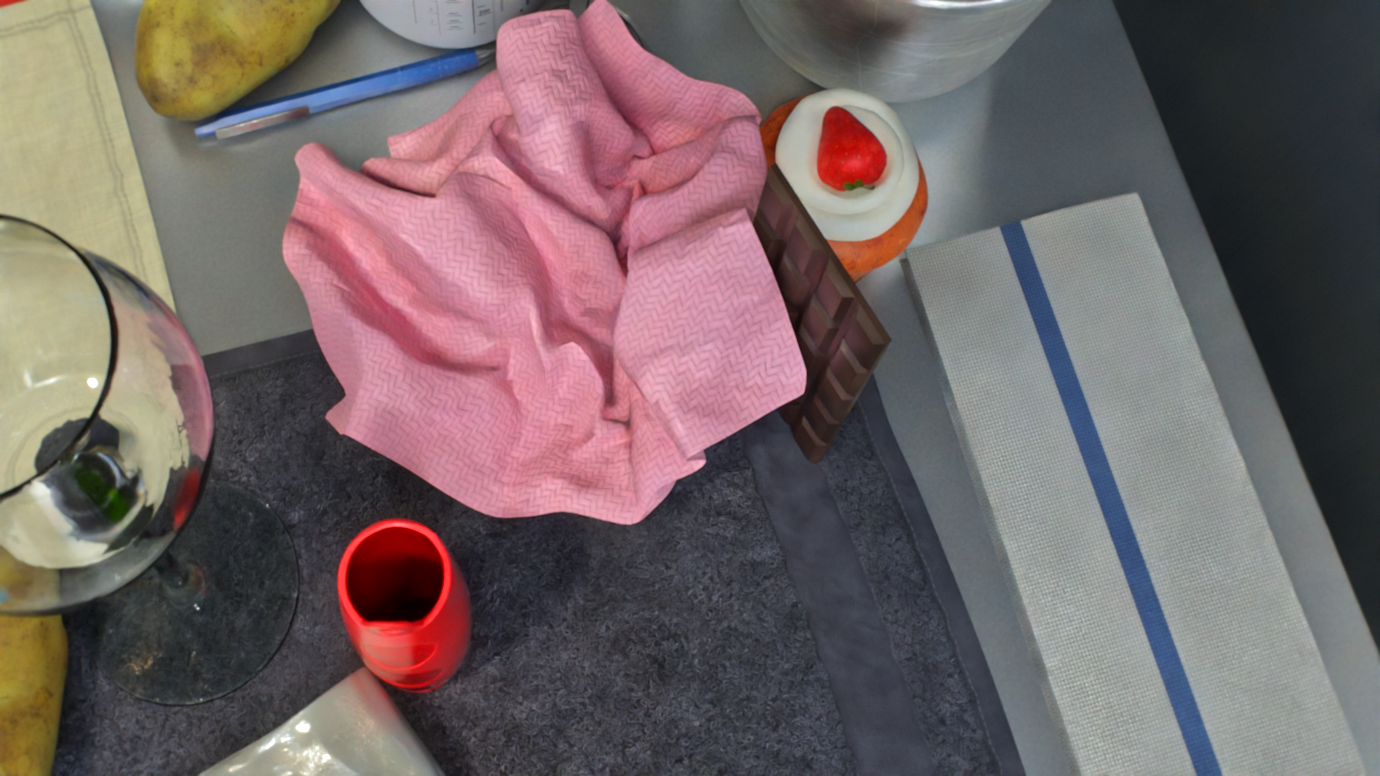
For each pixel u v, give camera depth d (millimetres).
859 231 527
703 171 519
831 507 552
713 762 515
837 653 533
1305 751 532
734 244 485
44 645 476
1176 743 528
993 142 620
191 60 552
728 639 530
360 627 420
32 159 570
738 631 532
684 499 547
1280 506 576
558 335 536
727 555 541
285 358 549
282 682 509
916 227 545
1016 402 568
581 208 564
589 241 545
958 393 567
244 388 544
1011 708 537
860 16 526
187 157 578
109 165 572
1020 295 584
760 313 488
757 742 519
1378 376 638
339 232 547
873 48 546
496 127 553
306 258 523
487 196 530
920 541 551
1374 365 639
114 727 498
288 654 512
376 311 522
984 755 526
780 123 548
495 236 523
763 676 527
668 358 486
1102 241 597
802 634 534
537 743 511
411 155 584
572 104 532
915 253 586
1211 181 734
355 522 531
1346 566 690
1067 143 623
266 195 576
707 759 515
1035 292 585
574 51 537
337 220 549
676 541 541
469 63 599
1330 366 670
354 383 528
